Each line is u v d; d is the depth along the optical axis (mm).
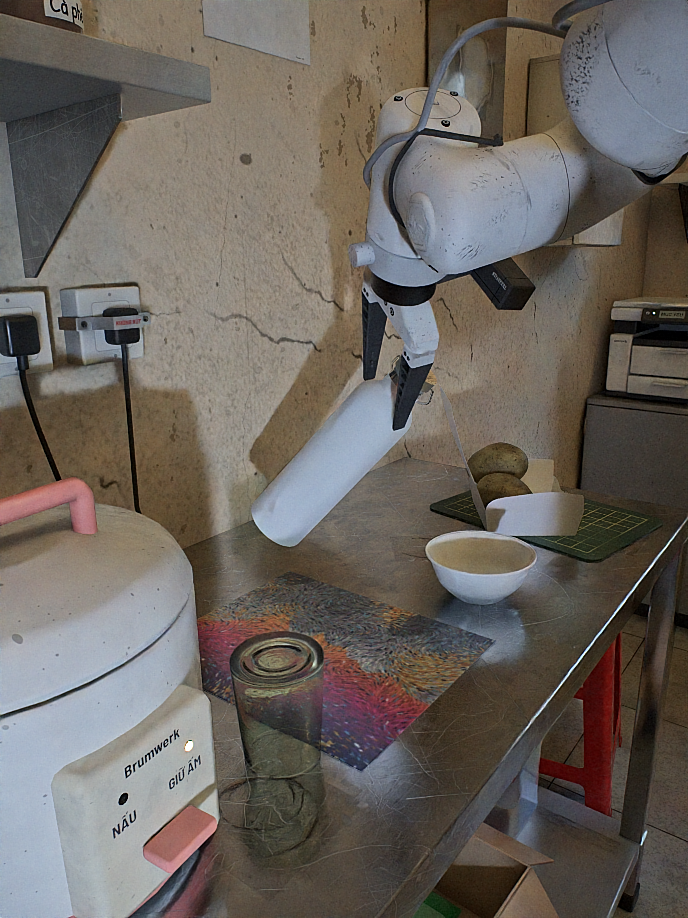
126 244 832
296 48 1000
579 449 2332
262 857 464
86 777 353
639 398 2197
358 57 1116
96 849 358
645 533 1002
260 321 1034
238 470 1047
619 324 2218
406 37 1210
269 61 966
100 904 367
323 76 1058
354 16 1093
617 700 1738
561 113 1572
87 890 365
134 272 848
